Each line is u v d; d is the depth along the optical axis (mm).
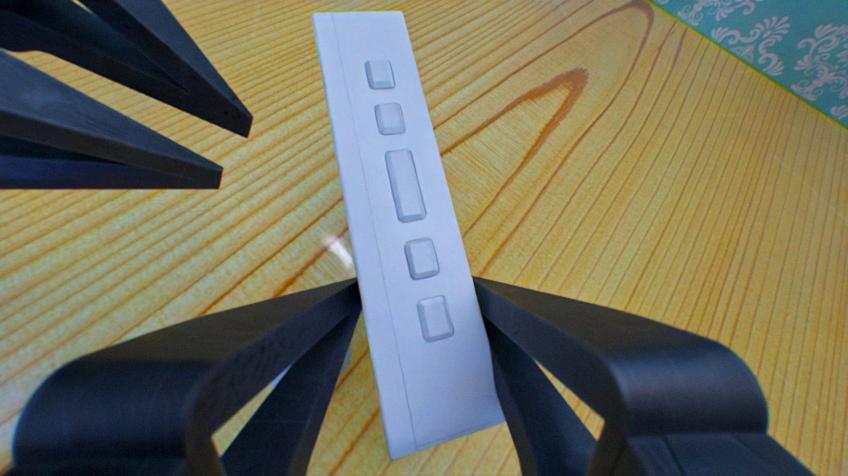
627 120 347
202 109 96
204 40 276
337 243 219
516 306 67
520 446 69
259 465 61
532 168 287
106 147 66
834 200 356
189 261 195
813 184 362
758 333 256
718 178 334
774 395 235
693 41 461
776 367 245
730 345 246
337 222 226
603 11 447
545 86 345
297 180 235
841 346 267
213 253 200
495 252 241
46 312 170
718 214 309
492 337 89
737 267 283
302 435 65
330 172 243
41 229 187
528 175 283
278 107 261
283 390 74
